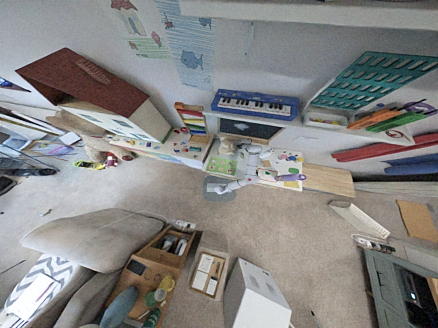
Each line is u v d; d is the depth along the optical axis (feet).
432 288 2.516
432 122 1.484
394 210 4.480
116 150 4.935
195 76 1.555
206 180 4.155
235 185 2.493
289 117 1.368
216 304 3.375
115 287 2.186
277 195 4.781
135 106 1.887
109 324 1.644
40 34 1.438
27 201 4.763
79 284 2.068
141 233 3.150
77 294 1.809
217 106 1.466
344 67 1.108
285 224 4.297
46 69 1.320
